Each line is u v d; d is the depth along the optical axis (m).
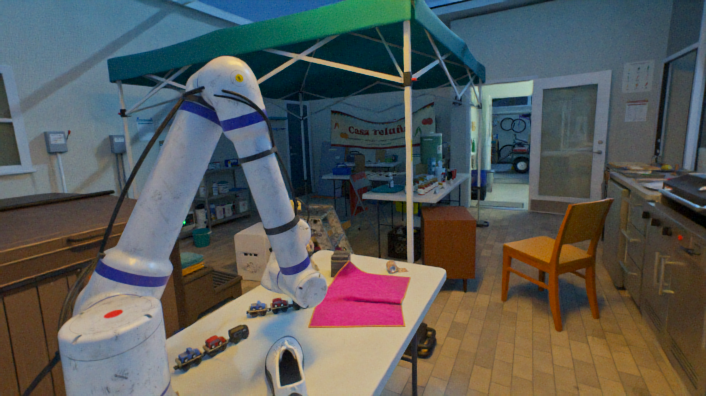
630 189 2.466
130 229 0.781
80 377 0.572
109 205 2.214
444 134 6.373
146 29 4.410
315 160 7.897
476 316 2.416
